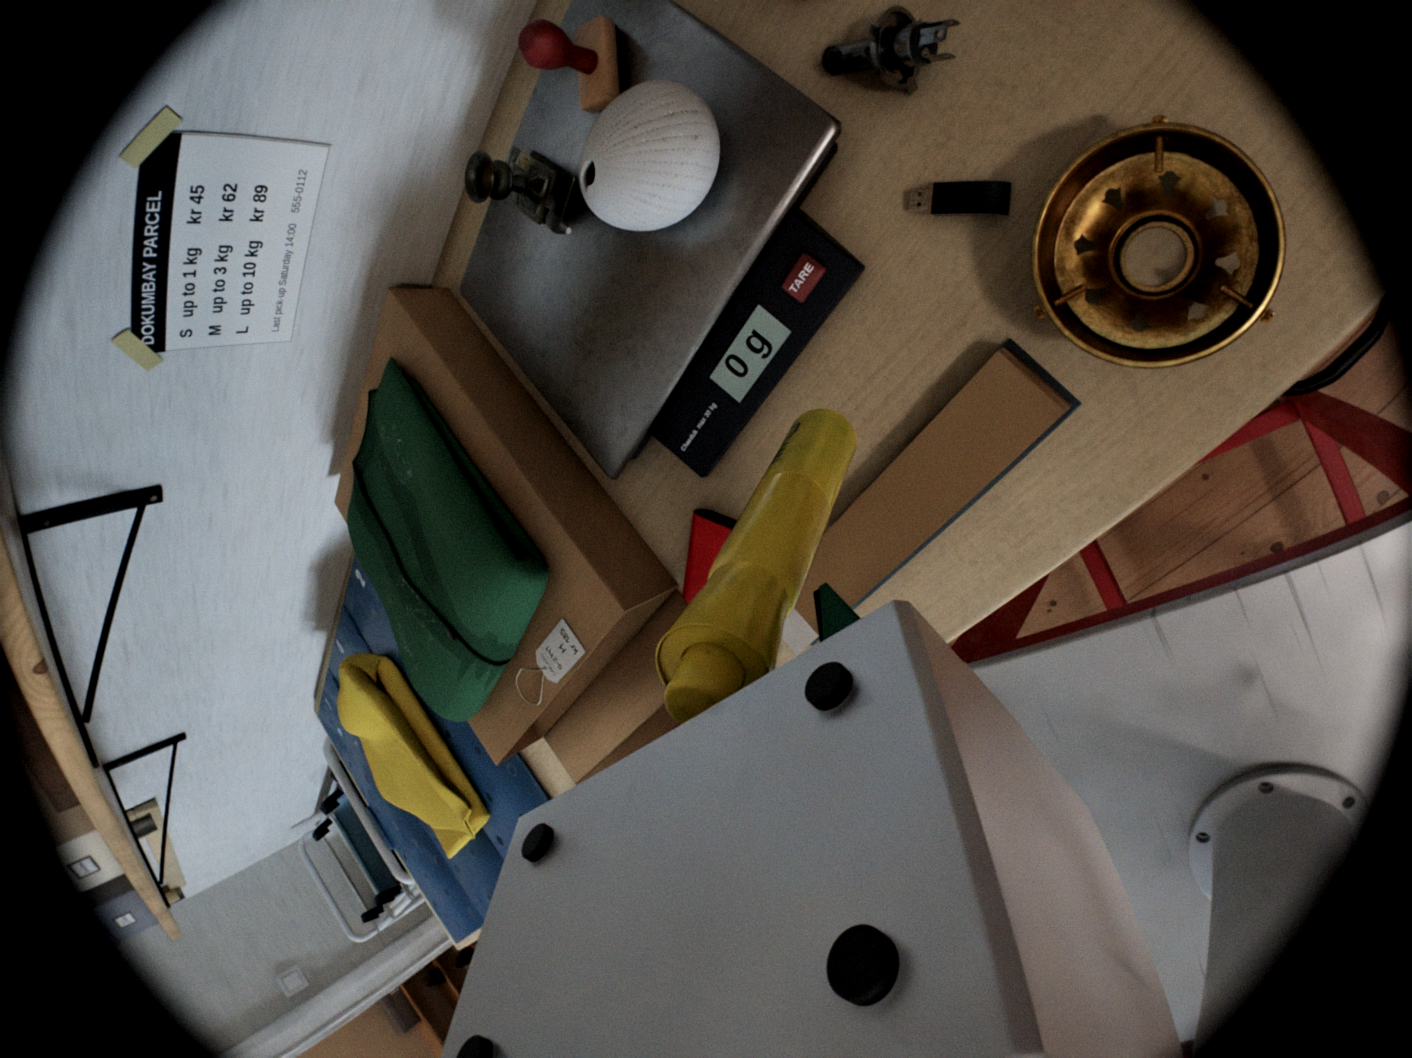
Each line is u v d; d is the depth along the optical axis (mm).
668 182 348
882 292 380
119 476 570
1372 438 415
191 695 957
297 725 1332
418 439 555
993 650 467
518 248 506
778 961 54
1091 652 395
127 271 433
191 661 889
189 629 830
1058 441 342
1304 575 311
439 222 608
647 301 440
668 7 370
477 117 541
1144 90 271
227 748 1188
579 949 73
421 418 553
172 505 648
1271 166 247
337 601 1049
